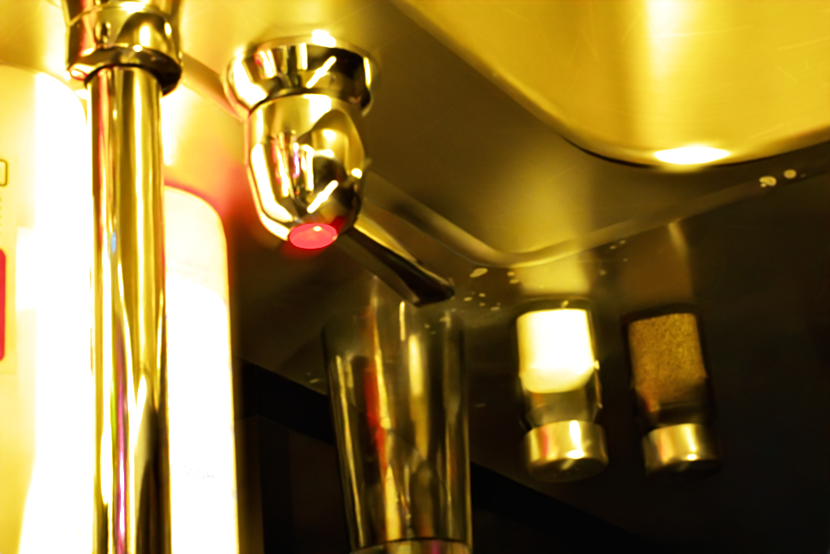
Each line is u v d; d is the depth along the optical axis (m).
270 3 0.636
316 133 0.648
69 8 0.582
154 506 0.518
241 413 3.400
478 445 1.092
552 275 0.872
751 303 0.923
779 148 0.769
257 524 3.304
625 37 0.781
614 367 0.991
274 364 0.948
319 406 3.569
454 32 0.669
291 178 0.645
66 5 0.585
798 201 0.819
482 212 0.800
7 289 0.618
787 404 1.069
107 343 0.535
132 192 0.555
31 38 0.647
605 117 0.759
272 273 0.845
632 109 0.769
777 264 0.881
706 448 0.887
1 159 0.637
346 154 0.652
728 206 0.818
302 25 0.650
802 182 0.801
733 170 0.782
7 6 0.627
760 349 0.983
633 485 1.191
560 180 0.777
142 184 0.558
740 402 1.059
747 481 1.202
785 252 0.869
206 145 0.728
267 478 3.351
